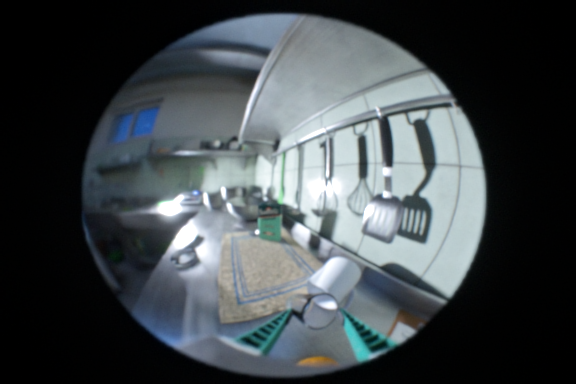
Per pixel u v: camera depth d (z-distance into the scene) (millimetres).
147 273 424
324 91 207
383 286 133
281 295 174
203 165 1157
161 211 587
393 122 137
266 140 713
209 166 1196
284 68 132
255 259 305
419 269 85
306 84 188
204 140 1088
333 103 259
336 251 296
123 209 365
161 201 892
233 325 82
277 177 781
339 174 320
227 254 309
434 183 87
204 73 683
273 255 334
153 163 760
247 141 685
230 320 91
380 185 204
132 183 645
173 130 836
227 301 136
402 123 119
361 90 160
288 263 295
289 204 635
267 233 427
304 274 245
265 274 243
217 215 695
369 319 72
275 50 75
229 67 717
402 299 75
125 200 578
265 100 273
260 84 187
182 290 122
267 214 415
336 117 287
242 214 582
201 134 1047
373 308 95
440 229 70
